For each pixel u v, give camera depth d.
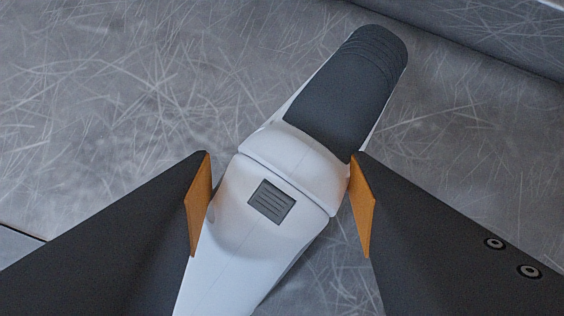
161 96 0.229
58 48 0.229
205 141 0.226
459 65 0.241
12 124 0.222
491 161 0.233
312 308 0.216
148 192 0.115
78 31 0.232
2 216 0.214
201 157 0.142
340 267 0.220
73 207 0.217
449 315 0.071
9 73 0.226
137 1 0.236
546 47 0.215
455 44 0.243
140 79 0.229
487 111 0.238
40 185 0.218
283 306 0.215
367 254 0.123
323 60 0.237
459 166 0.232
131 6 0.236
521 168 0.234
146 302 0.081
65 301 0.072
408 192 0.116
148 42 0.233
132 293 0.077
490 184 0.231
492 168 0.233
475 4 0.203
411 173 0.230
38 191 0.217
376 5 0.235
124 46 0.232
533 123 0.238
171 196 0.113
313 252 0.220
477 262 0.084
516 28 0.209
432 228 0.097
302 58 0.237
